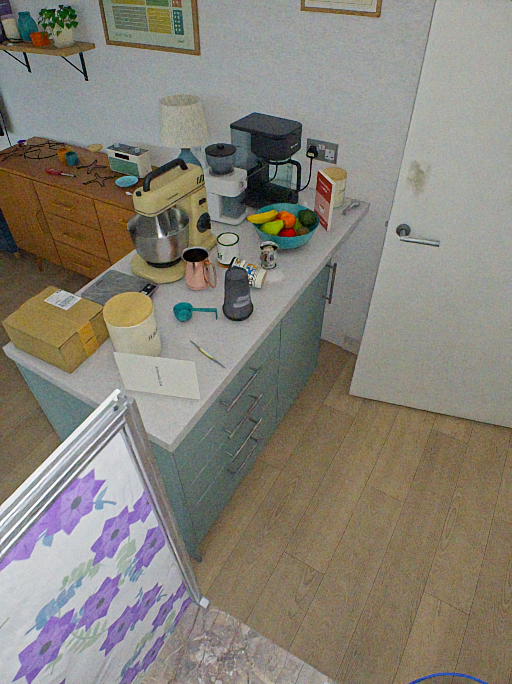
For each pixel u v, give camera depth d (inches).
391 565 67.36
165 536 26.72
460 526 71.49
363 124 67.57
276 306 56.21
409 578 65.94
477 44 45.12
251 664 34.67
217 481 60.90
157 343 49.19
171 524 25.93
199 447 50.89
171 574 30.87
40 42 82.37
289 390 76.71
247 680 33.88
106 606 23.41
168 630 35.11
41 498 14.48
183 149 79.74
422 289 68.53
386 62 60.38
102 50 83.40
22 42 86.32
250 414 62.79
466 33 44.72
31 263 124.83
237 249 60.74
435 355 77.11
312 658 58.69
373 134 67.75
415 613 62.46
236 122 67.00
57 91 96.46
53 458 15.54
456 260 63.51
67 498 17.01
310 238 63.80
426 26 55.19
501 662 57.63
